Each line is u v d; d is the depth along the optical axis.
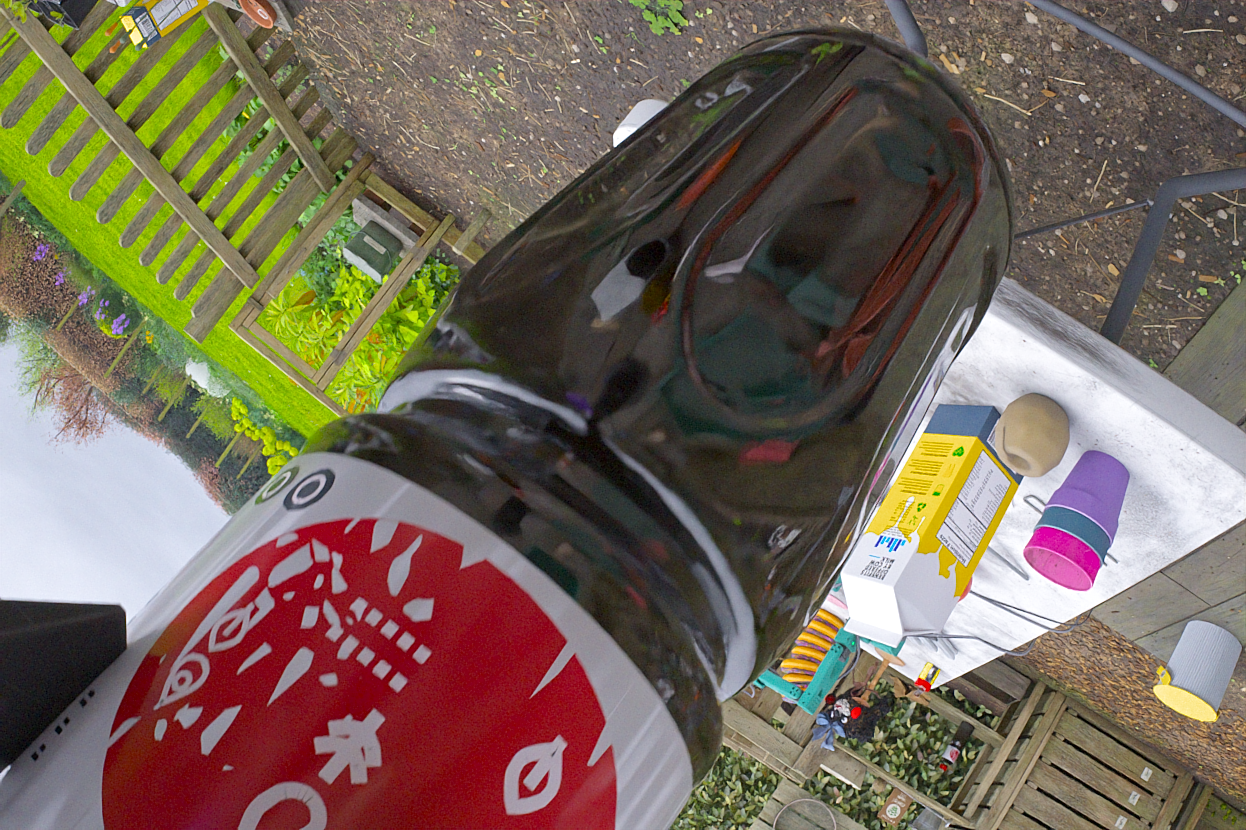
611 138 2.623
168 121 5.528
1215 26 1.095
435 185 3.823
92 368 23.499
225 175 5.802
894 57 0.181
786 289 0.140
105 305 19.616
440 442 0.114
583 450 0.123
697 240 0.136
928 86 0.177
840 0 1.607
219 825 0.083
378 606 0.100
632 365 0.124
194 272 3.502
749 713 4.114
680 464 0.121
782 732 4.165
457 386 0.130
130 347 24.378
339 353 3.851
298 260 3.826
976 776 4.750
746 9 1.795
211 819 0.083
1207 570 2.447
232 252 3.582
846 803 5.794
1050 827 4.340
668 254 0.134
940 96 0.177
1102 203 1.604
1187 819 4.137
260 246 3.768
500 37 2.470
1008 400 0.936
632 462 0.120
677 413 0.123
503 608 0.103
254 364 14.101
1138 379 0.791
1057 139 1.551
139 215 3.107
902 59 0.181
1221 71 1.155
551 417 0.123
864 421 0.138
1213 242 1.467
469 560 0.105
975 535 0.963
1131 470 0.878
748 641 0.132
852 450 0.137
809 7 1.677
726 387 0.128
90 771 0.086
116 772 0.086
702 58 2.035
